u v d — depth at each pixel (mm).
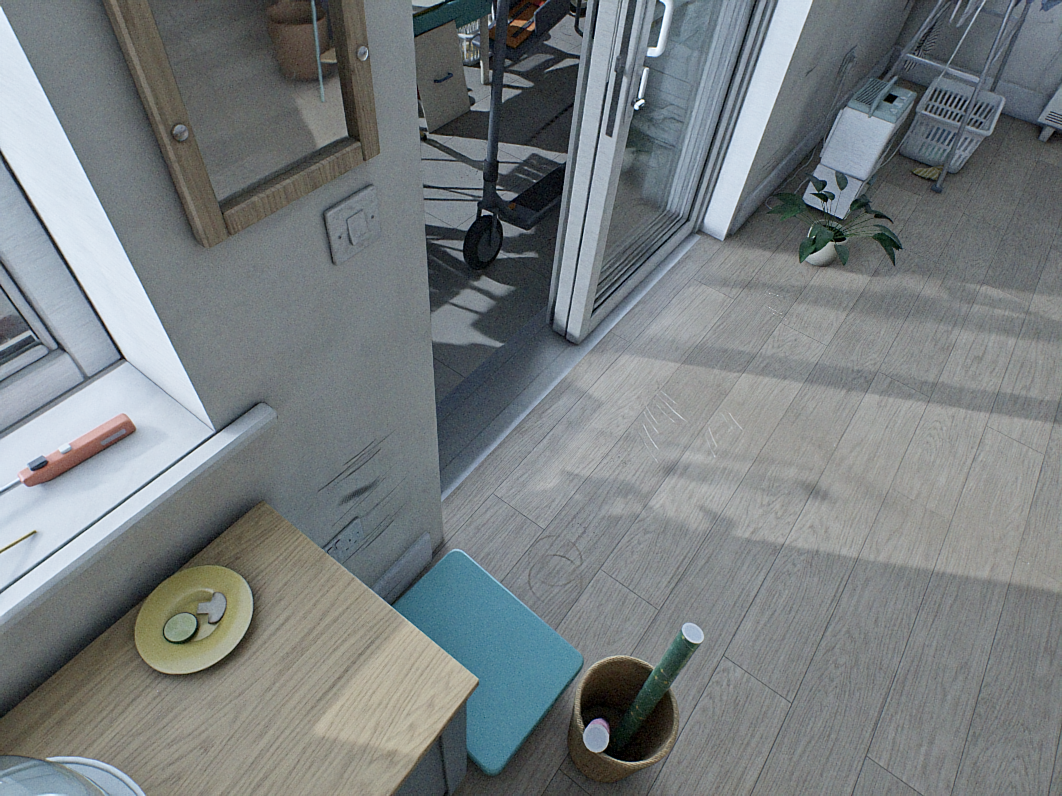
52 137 575
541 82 3591
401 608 1525
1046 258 2911
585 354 2349
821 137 3397
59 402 893
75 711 814
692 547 1903
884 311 2611
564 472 2032
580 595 1789
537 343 2360
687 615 1776
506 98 3454
